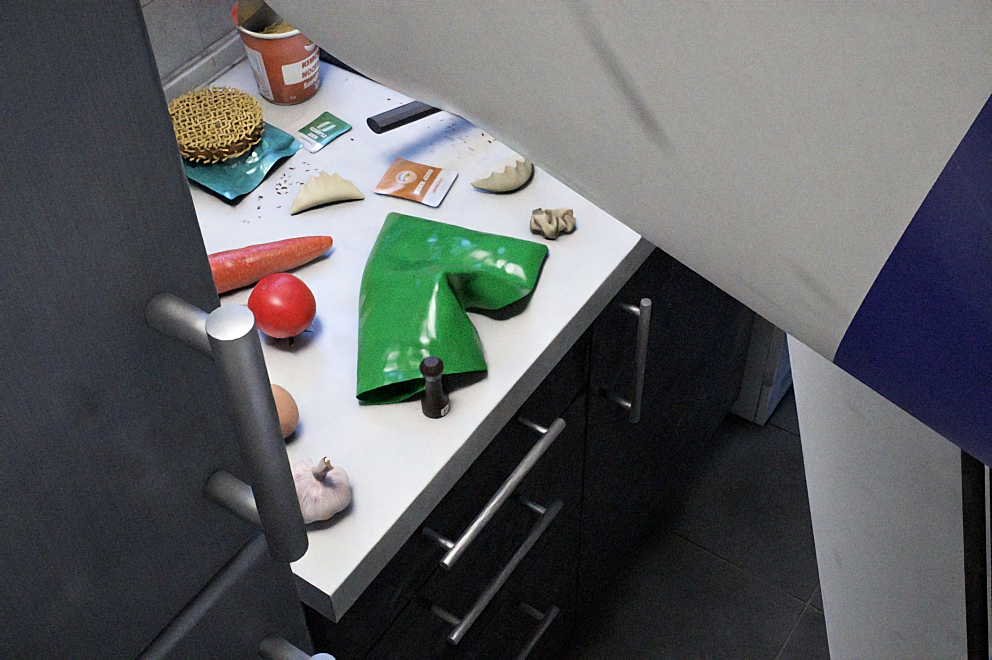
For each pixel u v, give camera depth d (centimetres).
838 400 35.2
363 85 143.9
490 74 13.9
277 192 130.8
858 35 10.4
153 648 69.7
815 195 11.7
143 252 54.3
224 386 55.4
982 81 10.0
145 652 69.5
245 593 75.0
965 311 11.4
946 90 10.2
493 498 115.3
